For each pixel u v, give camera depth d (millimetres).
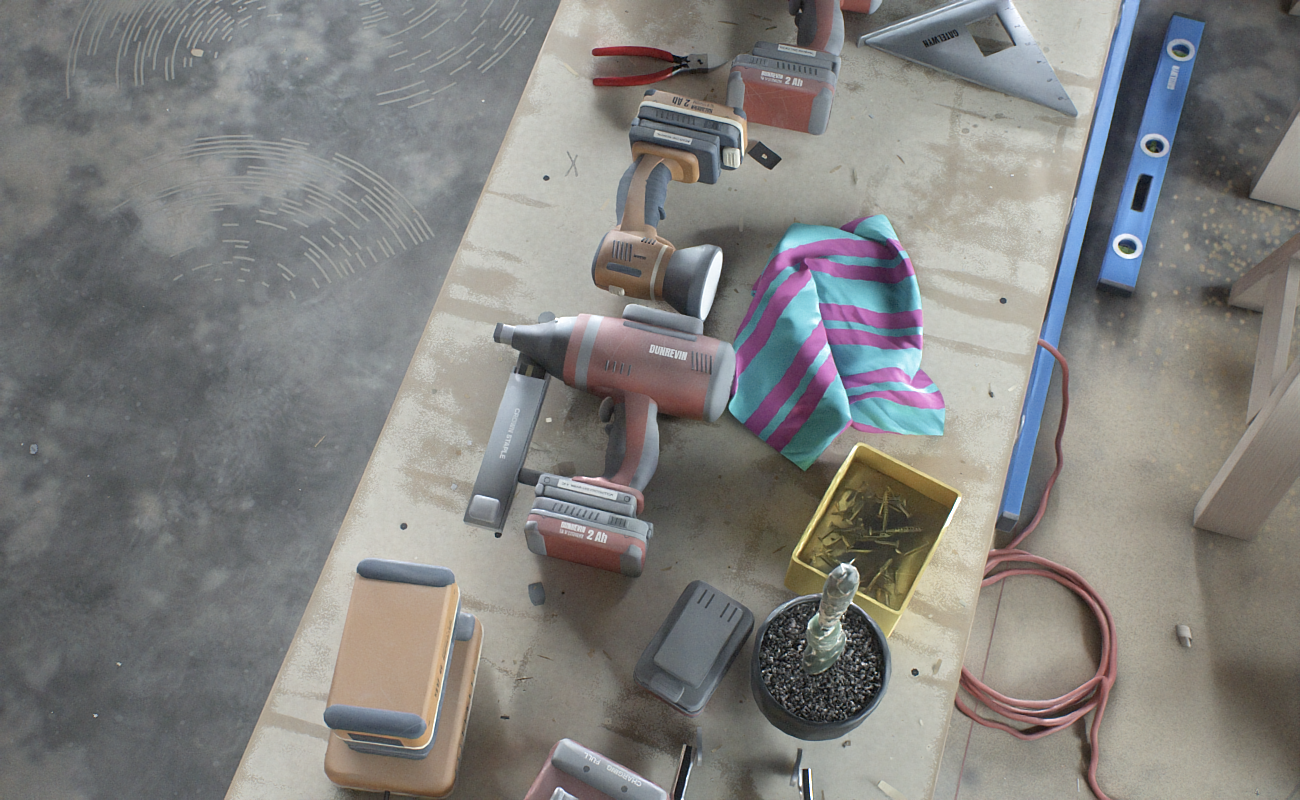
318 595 1445
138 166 2754
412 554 1461
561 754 1332
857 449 1460
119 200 2725
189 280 2659
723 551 1463
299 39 2870
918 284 1583
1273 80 2833
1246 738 2339
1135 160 2734
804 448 1496
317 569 2444
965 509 1481
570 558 1444
